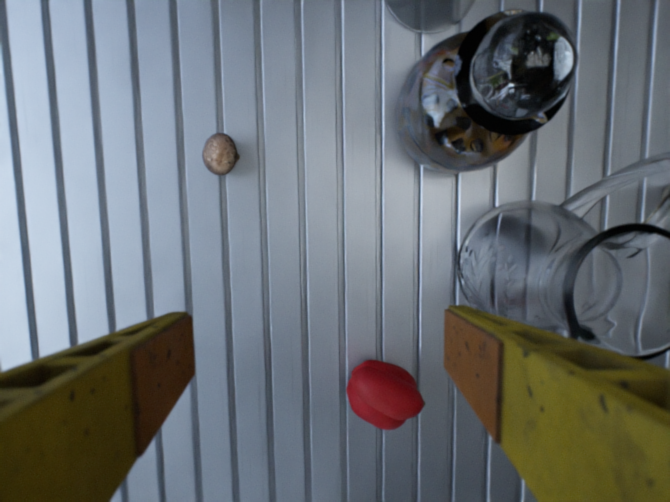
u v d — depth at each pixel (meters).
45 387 0.052
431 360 0.570
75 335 0.556
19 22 0.500
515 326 0.082
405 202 0.544
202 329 0.551
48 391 0.051
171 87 0.515
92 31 0.515
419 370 0.572
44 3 0.504
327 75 0.522
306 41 0.517
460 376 0.094
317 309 0.555
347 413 0.573
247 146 0.527
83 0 0.500
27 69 0.506
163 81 0.514
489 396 0.078
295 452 0.575
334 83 0.524
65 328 0.542
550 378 0.059
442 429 0.581
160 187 0.528
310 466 0.591
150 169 0.525
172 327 0.090
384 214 0.545
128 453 0.070
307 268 0.549
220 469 0.573
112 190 0.526
